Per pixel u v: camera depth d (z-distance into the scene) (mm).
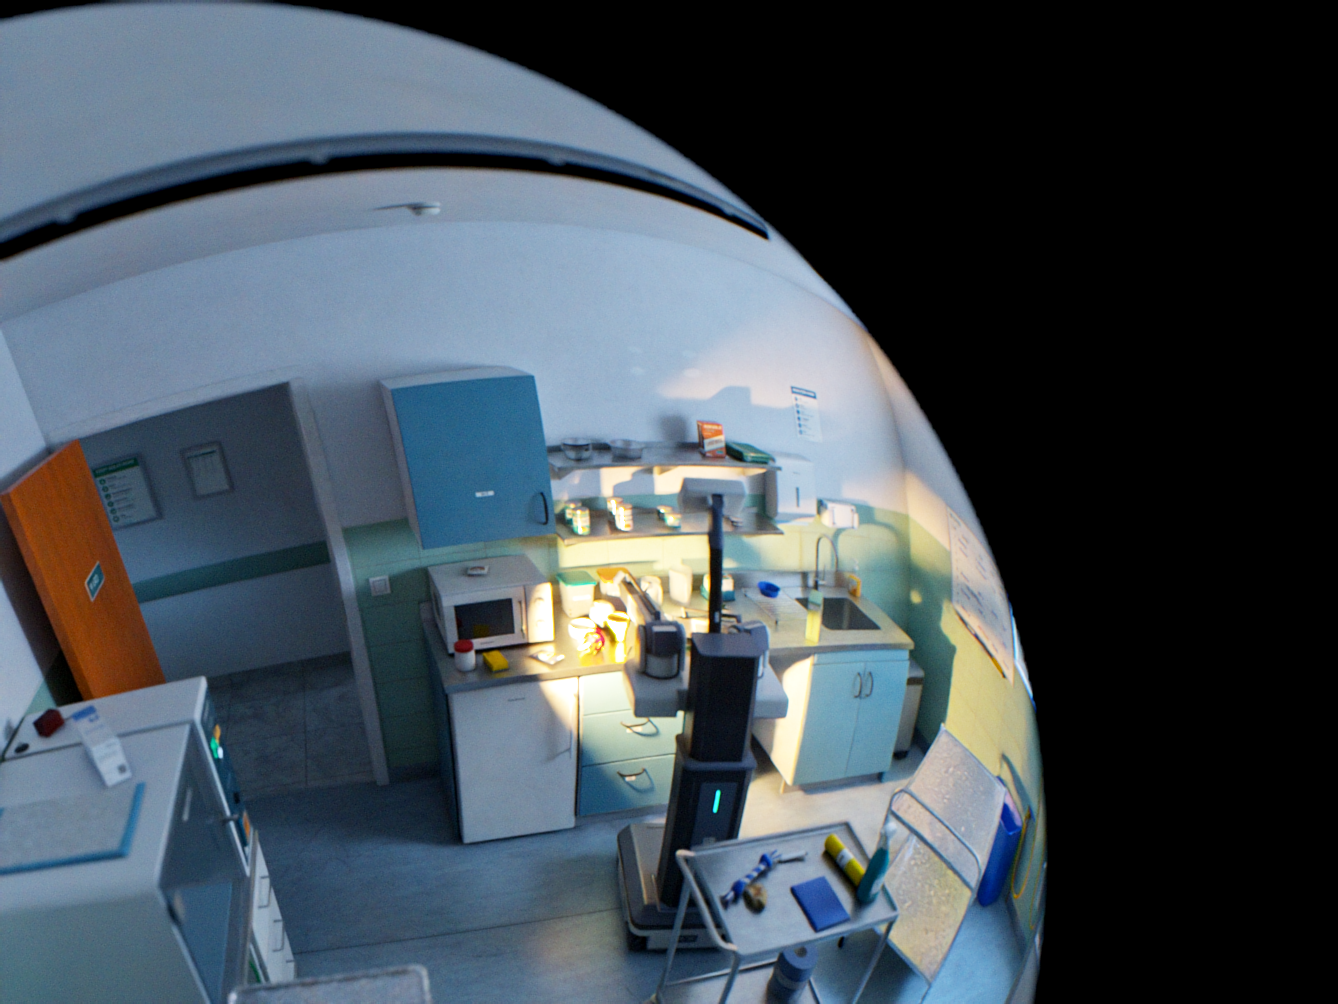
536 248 1916
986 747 1793
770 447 2189
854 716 2403
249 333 2416
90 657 2602
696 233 1168
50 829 1823
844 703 2379
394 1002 1724
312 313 2324
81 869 1675
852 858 1540
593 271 1914
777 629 2390
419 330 2302
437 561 2984
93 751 1823
